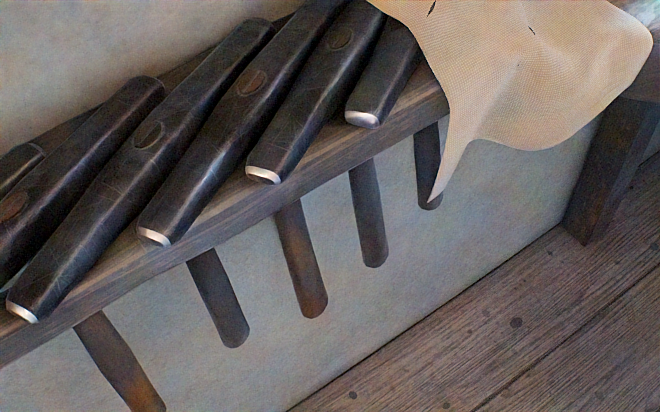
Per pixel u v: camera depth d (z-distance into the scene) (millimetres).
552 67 662
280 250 937
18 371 772
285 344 1132
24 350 507
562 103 689
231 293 688
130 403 688
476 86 627
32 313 467
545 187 1363
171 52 614
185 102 559
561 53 695
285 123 553
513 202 1314
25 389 801
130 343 870
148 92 571
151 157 527
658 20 726
